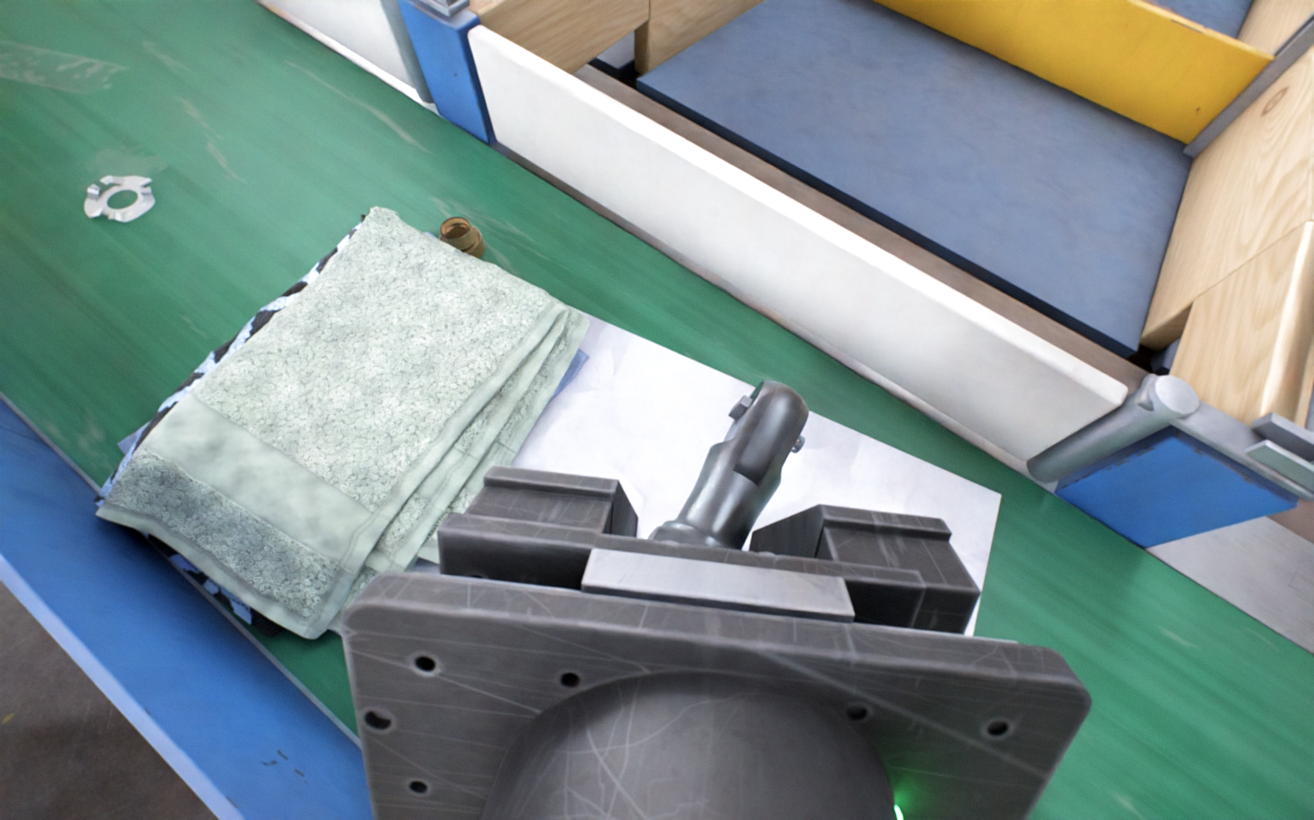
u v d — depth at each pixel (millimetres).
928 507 347
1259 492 273
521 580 90
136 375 347
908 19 731
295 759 227
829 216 476
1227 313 379
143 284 376
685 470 346
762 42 649
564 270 408
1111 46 629
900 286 316
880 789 73
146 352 354
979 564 334
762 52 637
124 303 369
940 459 364
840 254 325
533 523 91
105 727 1083
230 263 389
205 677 232
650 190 385
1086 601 330
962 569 100
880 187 537
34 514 249
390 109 469
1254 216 429
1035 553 341
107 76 460
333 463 284
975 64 692
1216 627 329
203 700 217
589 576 81
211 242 395
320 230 407
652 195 387
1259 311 347
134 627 227
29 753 1056
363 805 233
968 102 642
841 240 321
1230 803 289
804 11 703
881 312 339
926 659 74
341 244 357
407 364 312
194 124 444
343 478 281
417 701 79
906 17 733
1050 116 651
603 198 424
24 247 382
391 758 84
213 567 281
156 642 229
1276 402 293
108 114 442
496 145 464
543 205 434
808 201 482
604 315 393
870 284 328
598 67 596
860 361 384
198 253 390
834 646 75
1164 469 297
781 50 645
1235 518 293
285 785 207
